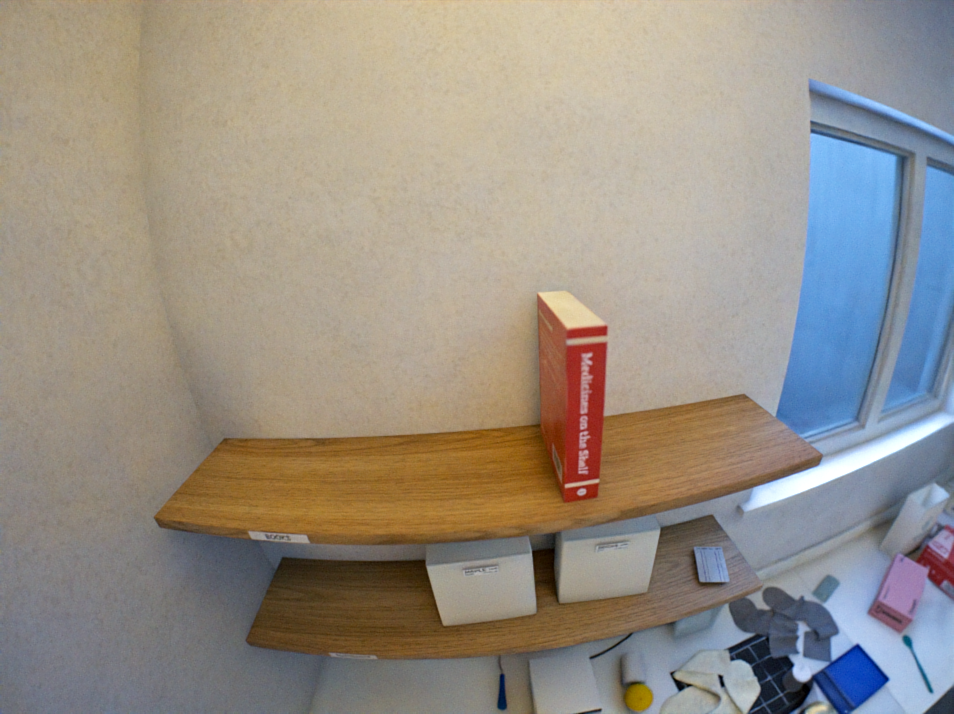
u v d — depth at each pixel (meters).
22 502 0.168
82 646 0.171
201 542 0.430
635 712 0.551
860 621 0.599
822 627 0.616
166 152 0.372
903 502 0.861
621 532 0.488
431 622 0.498
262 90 0.374
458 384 0.526
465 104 0.417
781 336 0.574
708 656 0.640
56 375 0.240
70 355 0.262
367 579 0.573
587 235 0.484
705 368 0.570
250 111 0.379
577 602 0.530
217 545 0.465
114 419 0.319
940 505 0.656
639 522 0.502
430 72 0.399
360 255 0.457
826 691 0.463
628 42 0.410
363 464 0.467
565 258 0.490
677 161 0.466
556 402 0.402
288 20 0.349
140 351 0.379
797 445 0.437
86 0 0.199
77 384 0.268
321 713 0.529
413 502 0.401
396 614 0.508
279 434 0.518
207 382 0.478
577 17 0.395
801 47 0.425
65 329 0.257
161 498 0.373
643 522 0.501
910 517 0.697
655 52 0.417
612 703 0.579
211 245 0.423
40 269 0.222
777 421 0.500
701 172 0.474
